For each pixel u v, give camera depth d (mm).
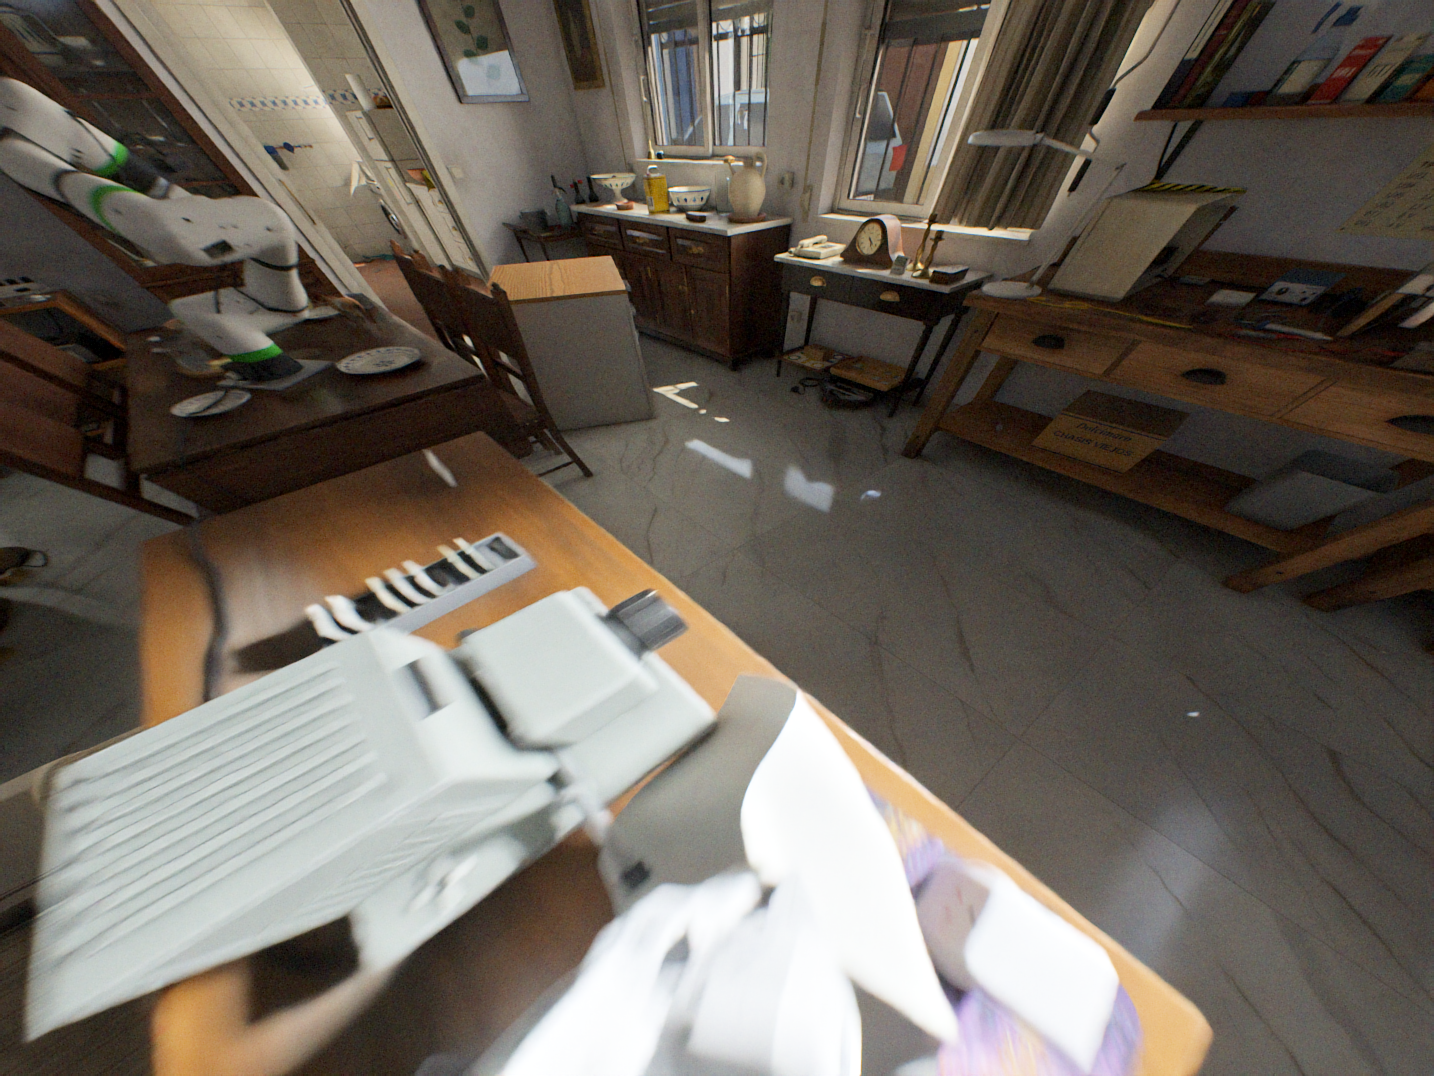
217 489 1085
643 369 2099
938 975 230
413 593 383
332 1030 226
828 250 1967
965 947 193
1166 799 1037
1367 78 927
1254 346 1016
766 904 156
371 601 404
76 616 1555
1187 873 938
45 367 1311
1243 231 1262
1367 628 1337
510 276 1956
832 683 1274
